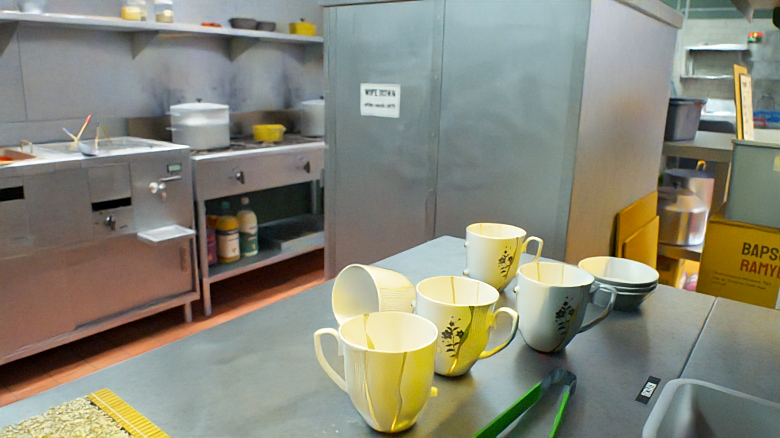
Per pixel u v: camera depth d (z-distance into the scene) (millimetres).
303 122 3395
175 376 566
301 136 3472
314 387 555
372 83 1328
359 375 460
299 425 494
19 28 2331
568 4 1010
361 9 1307
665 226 1783
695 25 6689
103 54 2643
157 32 2581
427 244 1040
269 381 564
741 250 1189
